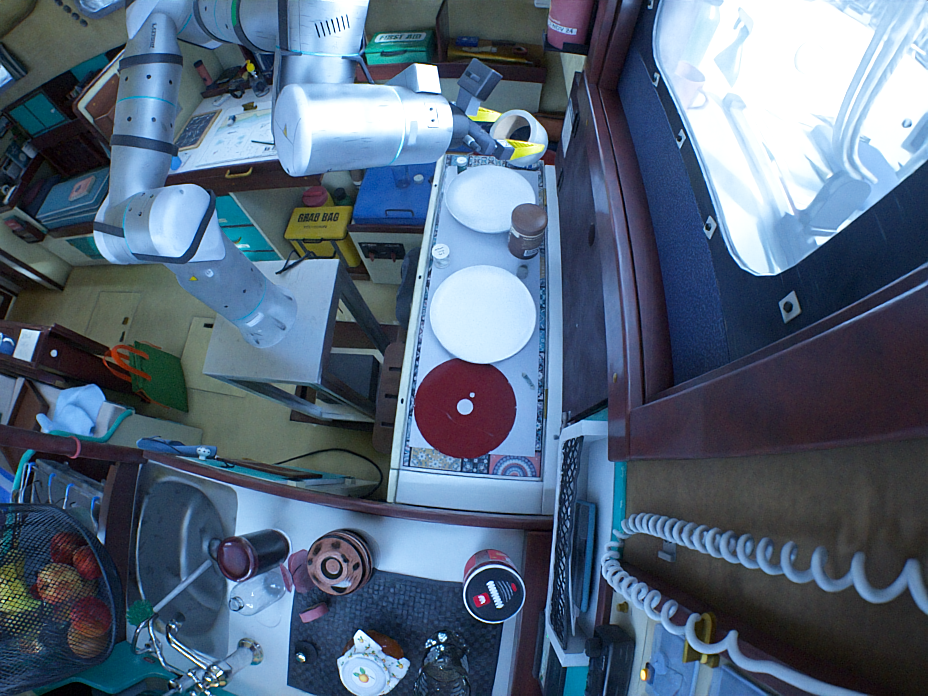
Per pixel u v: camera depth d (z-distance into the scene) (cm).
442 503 64.5
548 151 132.2
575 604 39.7
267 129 108.0
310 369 74.9
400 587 55.9
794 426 13.6
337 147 32.2
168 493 66.3
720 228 28.2
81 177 141.0
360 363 136.1
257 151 104.0
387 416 99.5
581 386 56.2
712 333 29.4
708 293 30.3
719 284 28.5
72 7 60.5
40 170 147.6
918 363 7.3
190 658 39.6
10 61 64.8
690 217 33.4
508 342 73.8
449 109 38.6
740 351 25.1
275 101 34.3
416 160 41.2
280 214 148.9
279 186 110.6
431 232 83.5
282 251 155.4
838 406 11.0
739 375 18.6
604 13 41.9
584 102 55.7
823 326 13.7
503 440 68.0
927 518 6.6
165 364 146.2
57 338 111.0
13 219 126.4
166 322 172.8
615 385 39.5
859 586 7.4
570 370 64.4
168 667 40.6
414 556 58.2
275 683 48.5
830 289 15.9
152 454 60.7
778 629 12.3
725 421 19.5
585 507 43.2
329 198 163.4
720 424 20.0
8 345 88.3
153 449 70.2
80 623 28.1
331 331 82.0
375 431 98.1
